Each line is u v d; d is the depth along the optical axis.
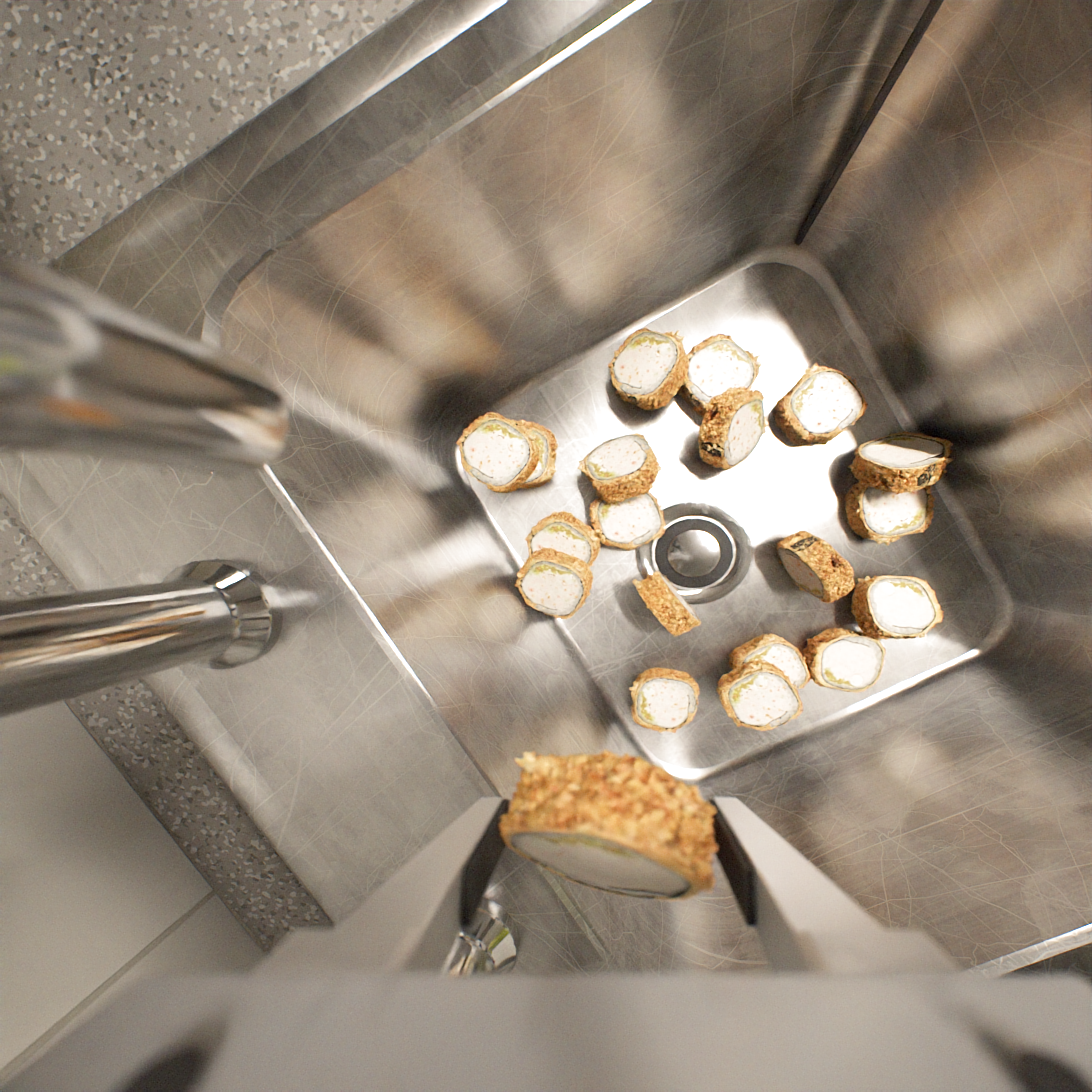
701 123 0.178
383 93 0.134
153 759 0.173
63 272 0.145
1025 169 0.173
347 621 0.158
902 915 0.192
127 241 0.143
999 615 0.311
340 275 0.164
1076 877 0.175
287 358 0.176
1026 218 0.181
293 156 0.138
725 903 0.235
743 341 0.297
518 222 0.180
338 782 0.167
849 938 0.062
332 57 0.136
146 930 0.155
